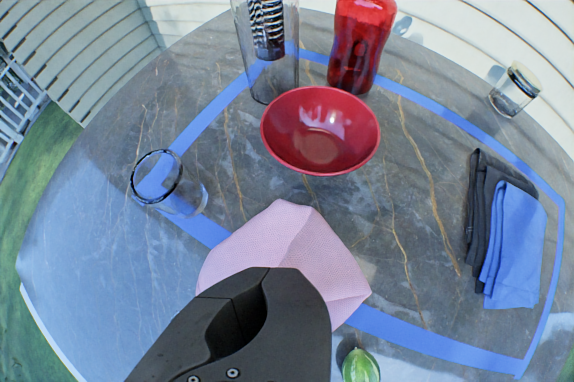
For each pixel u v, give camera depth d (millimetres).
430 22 401
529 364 153
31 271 220
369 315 218
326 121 283
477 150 280
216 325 80
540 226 223
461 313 210
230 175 278
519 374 151
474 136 300
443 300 219
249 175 277
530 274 199
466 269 230
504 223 221
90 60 742
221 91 330
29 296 201
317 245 192
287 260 171
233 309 93
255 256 226
